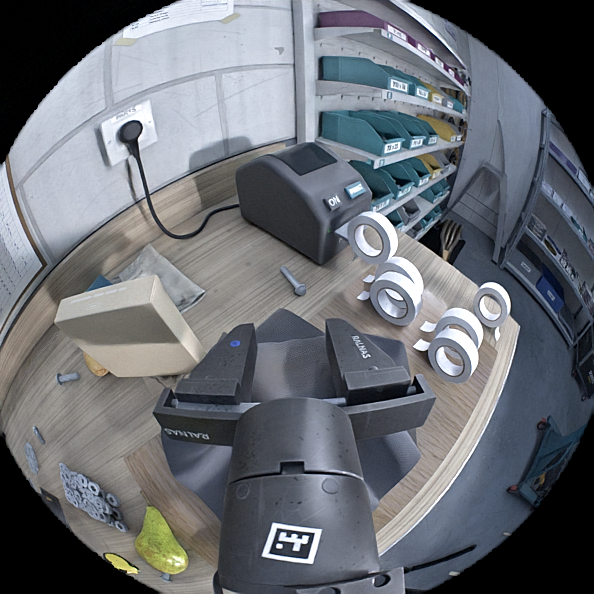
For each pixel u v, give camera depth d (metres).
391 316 0.274
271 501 0.055
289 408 0.093
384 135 0.470
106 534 0.085
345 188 0.293
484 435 0.862
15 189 0.103
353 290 0.313
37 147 0.102
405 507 0.152
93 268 0.326
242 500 0.058
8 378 0.170
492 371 0.231
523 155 0.973
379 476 0.175
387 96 0.305
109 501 0.129
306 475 0.064
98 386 0.232
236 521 0.051
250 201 0.357
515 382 1.005
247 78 0.308
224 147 0.403
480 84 0.782
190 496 0.166
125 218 0.329
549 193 0.770
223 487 0.176
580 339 0.812
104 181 0.271
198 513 0.154
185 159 0.362
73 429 0.185
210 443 0.116
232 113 0.354
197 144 0.357
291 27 0.228
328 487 0.060
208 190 0.421
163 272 0.340
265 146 0.453
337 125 0.446
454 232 1.468
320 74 0.369
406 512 0.148
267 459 0.072
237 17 0.154
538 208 1.149
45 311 0.264
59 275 0.268
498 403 0.956
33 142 0.084
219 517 0.151
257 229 0.396
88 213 0.280
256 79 0.320
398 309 0.277
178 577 0.073
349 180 0.304
